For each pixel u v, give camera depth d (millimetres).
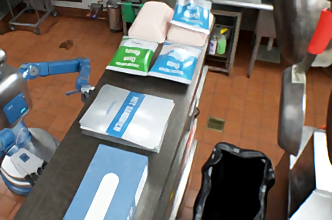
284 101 659
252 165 1643
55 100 3406
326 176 1078
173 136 796
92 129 823
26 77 2115
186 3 1051
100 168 682
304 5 758
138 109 841
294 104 637
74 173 767
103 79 1004
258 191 1487
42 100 3440
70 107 3291
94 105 880
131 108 848
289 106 646
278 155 2440
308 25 766
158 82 951
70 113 3228
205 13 1025
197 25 995
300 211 1192
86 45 4056
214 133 2732
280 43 961
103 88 924
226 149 1699
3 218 2474
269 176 1534
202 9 1035
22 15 4958
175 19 1013
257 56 3360
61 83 3590
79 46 4065
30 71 2136
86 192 644
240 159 1648
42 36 4392
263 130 2648
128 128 799
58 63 2292
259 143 2561
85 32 4285
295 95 640
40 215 697
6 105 2003
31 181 1303
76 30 4356
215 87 3139
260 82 3070
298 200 1215
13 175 2457
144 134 776
